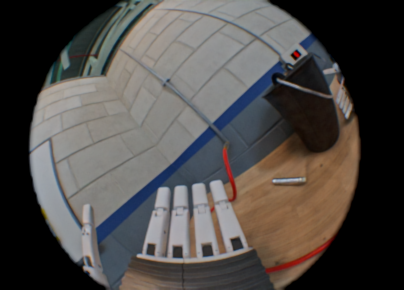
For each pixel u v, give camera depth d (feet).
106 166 1.446
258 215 0.862
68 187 0.680
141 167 1.972
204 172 2.325
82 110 1.435
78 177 0.923
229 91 1.597
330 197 0.223
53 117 0.627
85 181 1.003
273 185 1.034
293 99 0.557
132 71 2.116
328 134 0.408
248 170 1.878
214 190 0.358
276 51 0.881
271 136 1.567
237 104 1.628
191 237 1.307
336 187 0.198
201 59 1.523
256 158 1.802
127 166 1.765
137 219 1.296
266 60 1.099
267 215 0.762
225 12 0.754
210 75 1.600
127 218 1.196
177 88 1.902
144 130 2.580
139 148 2.202
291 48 0.619
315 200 0.374
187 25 1.207
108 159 1.542
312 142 0.638
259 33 0.839
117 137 1.931
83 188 0.923
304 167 0.736
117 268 0.436
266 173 1.342
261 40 0.902
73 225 0.396
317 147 0.596
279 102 0.730
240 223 0.962
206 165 2.247
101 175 1.292
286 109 0.716
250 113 1.595
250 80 1.386
